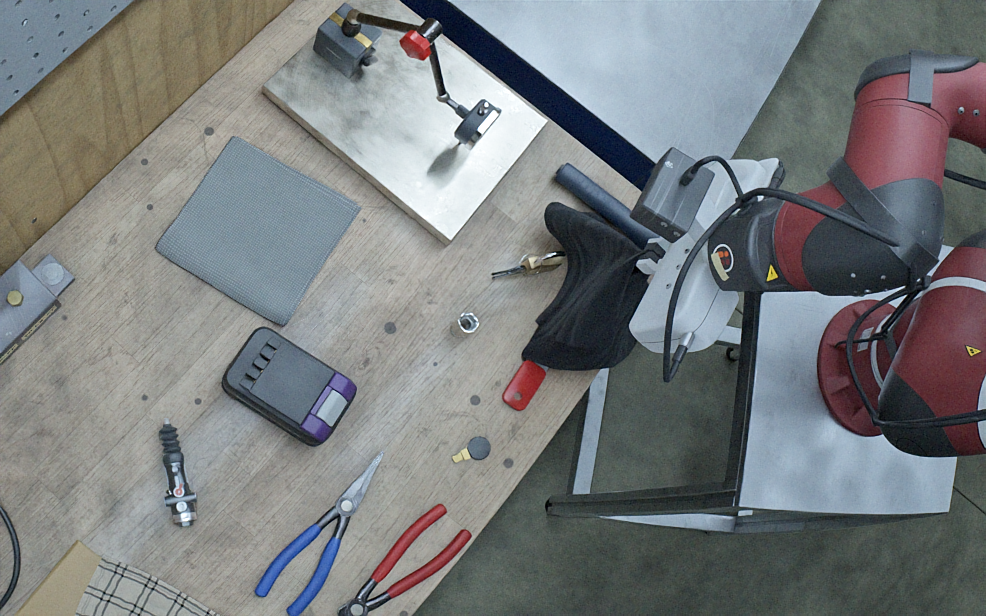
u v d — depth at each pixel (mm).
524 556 1666
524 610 1609
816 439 1095
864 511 1047
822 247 627
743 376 1165
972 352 772
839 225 617
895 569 1688
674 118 1153
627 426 1822
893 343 1029
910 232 576
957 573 1673
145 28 843
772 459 1077
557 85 1152
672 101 1165
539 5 1205
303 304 977
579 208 1075
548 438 940
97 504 844
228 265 973
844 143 2237
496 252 1035
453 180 1042
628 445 1802
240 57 1107
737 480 1072
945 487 1069
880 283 599
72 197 977
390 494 891
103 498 848
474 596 1615
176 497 833
